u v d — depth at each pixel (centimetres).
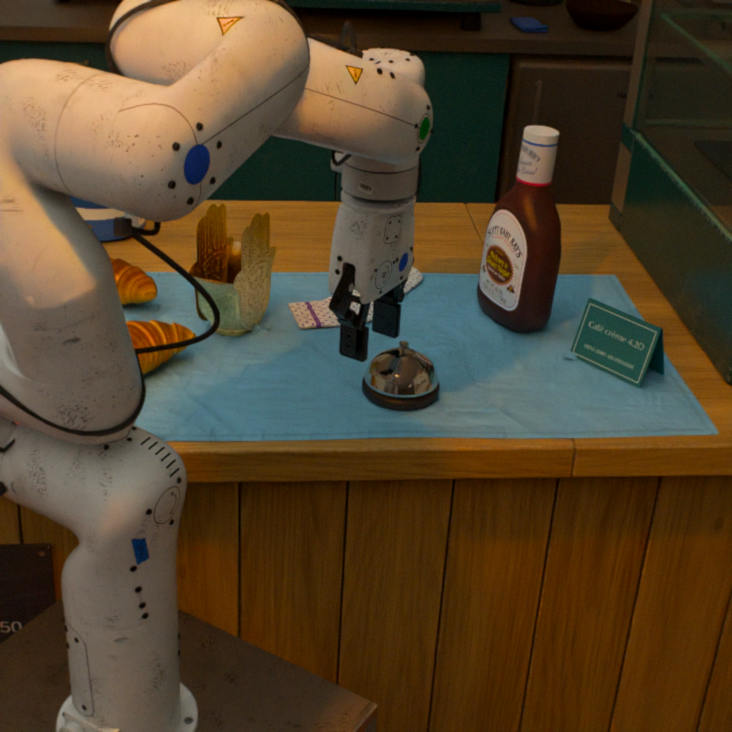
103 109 76.0
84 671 102.5
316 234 171.2
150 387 131.8
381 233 120.4
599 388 136.8
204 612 136.9
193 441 123.1
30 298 80.6
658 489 135.2
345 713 113.6
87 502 93.3
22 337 83.1
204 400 130.0
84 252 82.1
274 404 130.1
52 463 94.8
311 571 135.6
